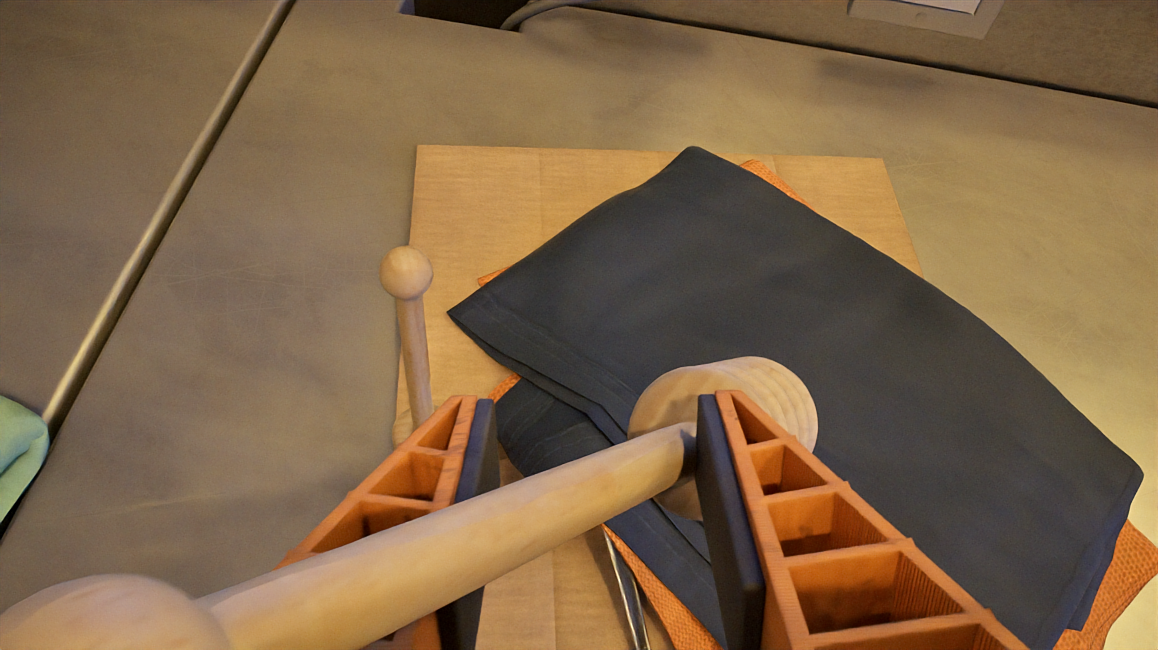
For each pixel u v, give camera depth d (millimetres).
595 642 253
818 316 319
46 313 303
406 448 87
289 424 288
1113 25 402
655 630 257
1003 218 375
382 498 79
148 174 344
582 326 306
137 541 261
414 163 361
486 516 64
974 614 63
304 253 329
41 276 312
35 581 251
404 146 366
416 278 189
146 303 310
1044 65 426
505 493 68
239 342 304
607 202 344
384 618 52
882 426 294
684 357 303
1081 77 428
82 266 316
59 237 323
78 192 336
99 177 341
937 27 409
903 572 70
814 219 342
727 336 310
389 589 53
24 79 369
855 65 426
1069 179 394
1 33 384
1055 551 275
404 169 358
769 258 332
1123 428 318
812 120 400
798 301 322
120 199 336
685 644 252
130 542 261
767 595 69
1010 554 271
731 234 338
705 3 425
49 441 283
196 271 320
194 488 272
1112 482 290
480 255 331
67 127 355
